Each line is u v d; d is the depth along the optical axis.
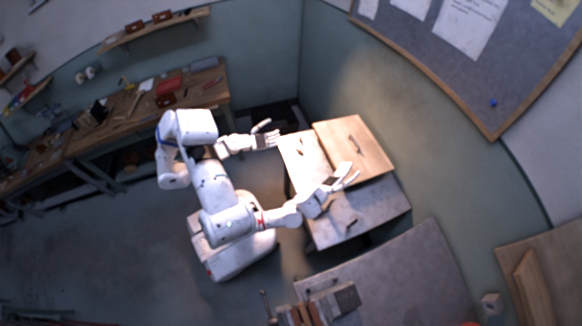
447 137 0.589
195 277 1.325
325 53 1.332
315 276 0.620
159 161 0.688
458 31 0.385
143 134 1.231
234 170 1.894
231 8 1.223
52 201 1.385
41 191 1.360
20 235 1.154
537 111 0.231
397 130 0.875
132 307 1.097
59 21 0.617
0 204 1.019
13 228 1.168
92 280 1.148
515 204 0.336
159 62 1.369
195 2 1.080
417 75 0.644
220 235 0.433
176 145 0.681
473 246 0.509
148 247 1.426
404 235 0.687
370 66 0.916
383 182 0.966
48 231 1.315
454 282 0.545
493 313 0.331
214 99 1.208
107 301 1.072
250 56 1.668
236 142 0.871
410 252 0.645
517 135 0.310
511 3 0.182
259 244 1.161
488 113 0.388
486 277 0.429
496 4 0.224
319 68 1.516
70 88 1.073
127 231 1.486
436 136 0.643
